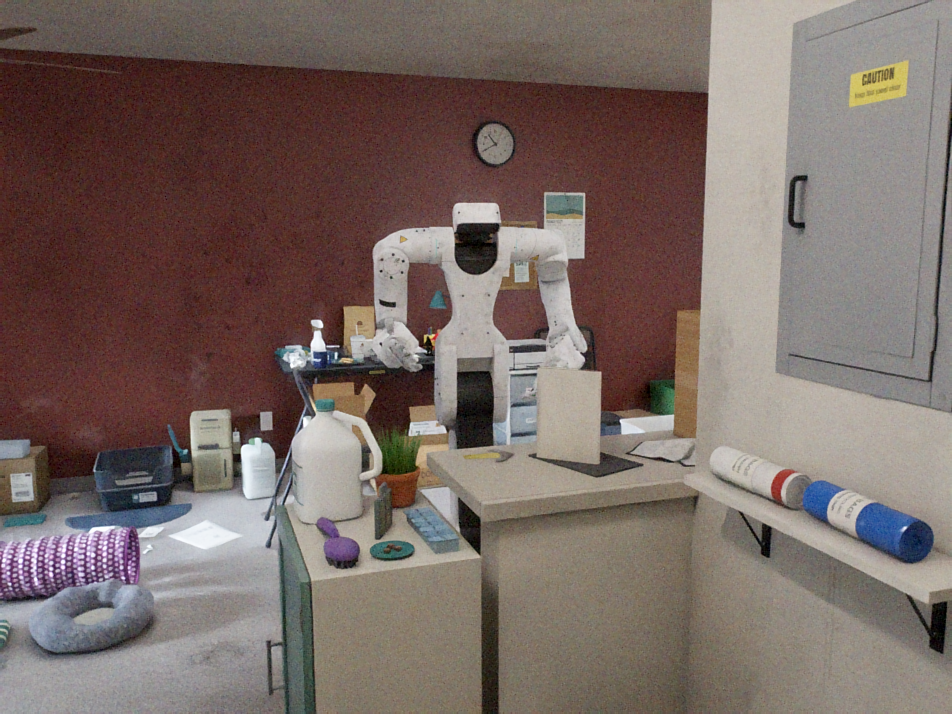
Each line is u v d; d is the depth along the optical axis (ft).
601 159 17.964
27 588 10.514
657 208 18.581
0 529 13.349
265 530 13.228
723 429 5.469
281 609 6.241
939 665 3.943
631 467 6.017
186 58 14.823
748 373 5.191
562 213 17.814
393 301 7.472
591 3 11.443
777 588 5.032
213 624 10.015
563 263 7.574
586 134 17.769
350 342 16.191
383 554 5.196
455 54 14.567
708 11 11.885
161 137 15.020
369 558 5.189
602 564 5.661
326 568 5.035
